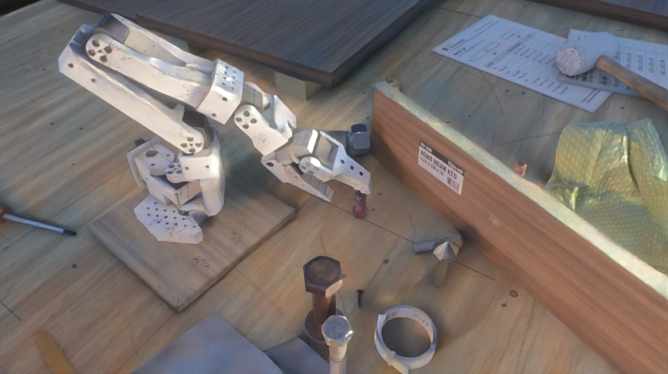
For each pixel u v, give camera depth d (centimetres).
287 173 51.8
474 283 50.0
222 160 65.9
